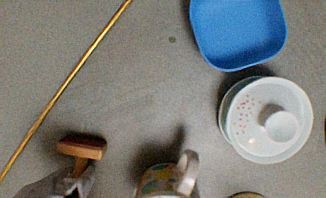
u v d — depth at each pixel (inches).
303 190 11.13
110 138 11.41
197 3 9.59
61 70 11.10
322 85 10.35
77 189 8.52
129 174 11.61
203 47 10.07
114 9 10.53
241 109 8.94
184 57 10.63
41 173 11.96
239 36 10.13
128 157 11.48
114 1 10.48
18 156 11.92
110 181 11.74
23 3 10.76
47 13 10.76
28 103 11.46
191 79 10.74
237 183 11.30
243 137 9.05
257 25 9.89
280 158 9.15
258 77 9.98
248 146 9.14
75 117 11.38
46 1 10.68
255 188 11.28
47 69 11.14
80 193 8.85
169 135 11.18
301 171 11.00
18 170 12.05
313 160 10.88
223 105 10.36
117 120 11.26
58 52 10.99
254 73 10.51
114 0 10.47
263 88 8.82
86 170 10.61
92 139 11.27
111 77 10.98
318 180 11.00
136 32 10.61
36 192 7.70
